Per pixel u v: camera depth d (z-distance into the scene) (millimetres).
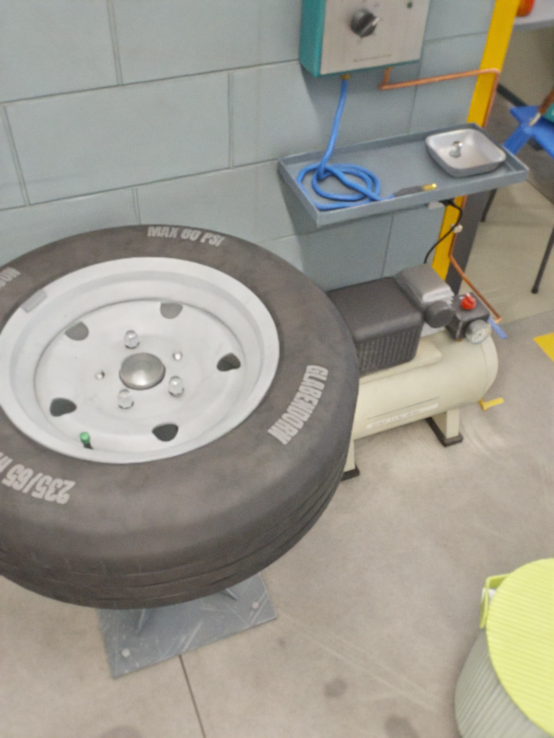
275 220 1571
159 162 1364
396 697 1520
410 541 1774
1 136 1217
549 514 1839
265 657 1569
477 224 2120
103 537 910
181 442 1069
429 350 1737
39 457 971
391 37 1264
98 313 1237
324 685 1533
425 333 1679
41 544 918
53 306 1218
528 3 2152
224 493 945
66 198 1344
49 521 915
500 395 2112
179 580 981
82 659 1555
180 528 921
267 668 1553
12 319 1163
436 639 1608
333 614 1641
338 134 1473
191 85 1280
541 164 2996
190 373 1184
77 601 1010
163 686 1521
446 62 1449
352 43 1244
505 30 1443
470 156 1480
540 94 3049
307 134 1445
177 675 1538
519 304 2390
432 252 1840
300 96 1378
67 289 1232
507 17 1423
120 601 999
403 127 1523
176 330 1239
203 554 945
